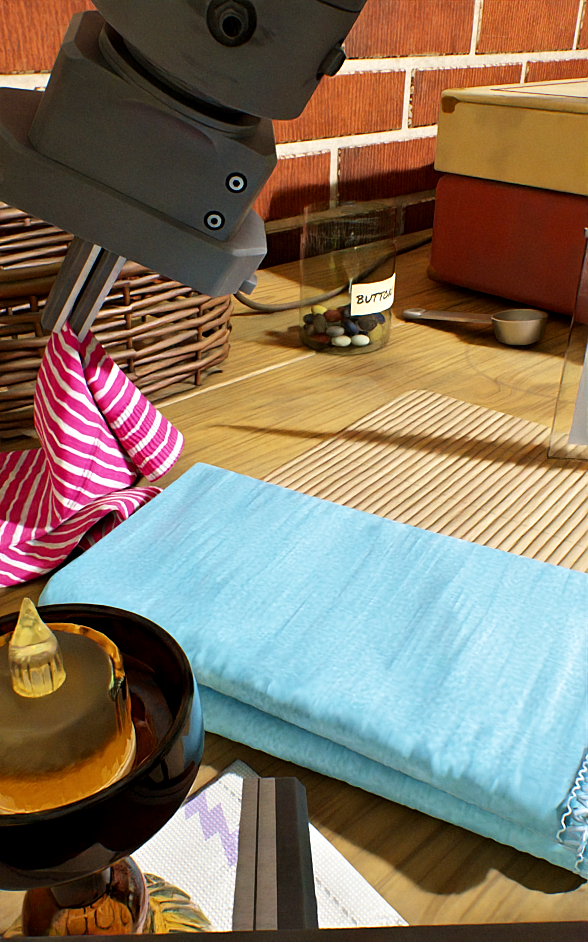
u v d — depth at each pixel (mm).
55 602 310
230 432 489
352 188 859
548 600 298
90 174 304
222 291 345
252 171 307
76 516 386
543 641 280
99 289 351
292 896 122
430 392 534
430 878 239
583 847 220
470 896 235
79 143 295
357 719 252
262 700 266
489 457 457
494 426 492
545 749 241
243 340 624
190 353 527
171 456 407
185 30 255
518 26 947
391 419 499
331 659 276
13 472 439
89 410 377
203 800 260
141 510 356
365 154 854
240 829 141
